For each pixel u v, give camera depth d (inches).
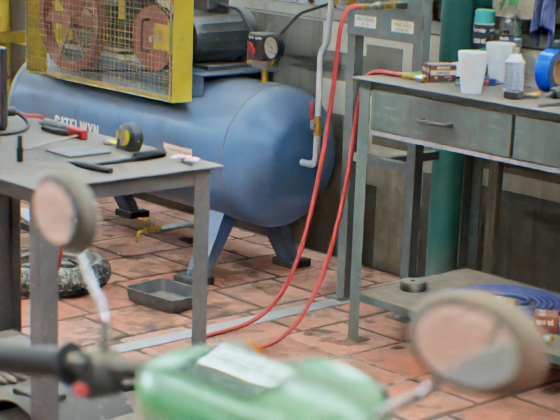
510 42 190.83
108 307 206.04
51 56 235.07
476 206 205.75
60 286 207.69
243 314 205.16
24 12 289.81
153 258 232.07
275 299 197.48
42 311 134.90
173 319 201.72
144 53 215.96
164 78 219.60
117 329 196.77
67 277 208.13
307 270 228.77
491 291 195.22
